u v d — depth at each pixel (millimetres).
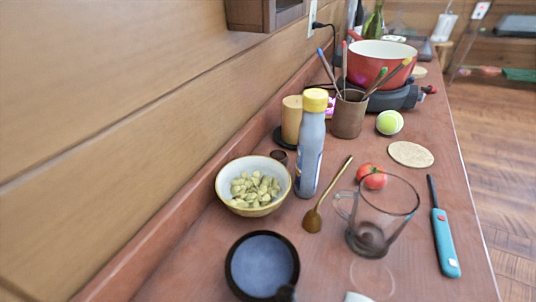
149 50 294
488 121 2316
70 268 276
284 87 731
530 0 2630
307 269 377
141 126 312
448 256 376
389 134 641
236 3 387
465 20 2675
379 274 370
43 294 258
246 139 556
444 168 553
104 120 265
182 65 349
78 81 233
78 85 234
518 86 2908
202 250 403
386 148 612
